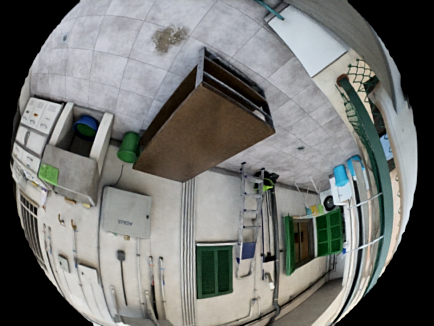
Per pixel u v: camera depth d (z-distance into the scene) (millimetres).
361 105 341
